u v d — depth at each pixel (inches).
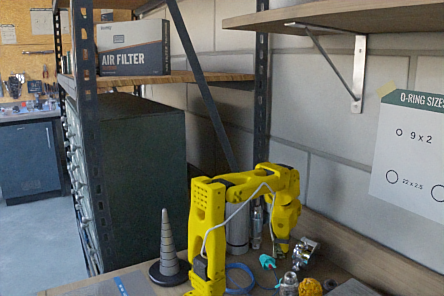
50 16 125.28
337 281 23.38
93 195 23.67
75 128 30.50
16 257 78.53
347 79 23.44
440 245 18.58
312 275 24.25
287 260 26.35
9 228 93.13
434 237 18.90
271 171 19.64
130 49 28.65
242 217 26.23
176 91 52.25
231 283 23.43
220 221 16.12
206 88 27.15
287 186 19.51
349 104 23.66
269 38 30.45
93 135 24.30
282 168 19.43
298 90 28.21
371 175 22.67
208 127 44.23
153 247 29.82
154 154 27.70
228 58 37.34
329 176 26.46
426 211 19.15
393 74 20.06
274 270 24.32
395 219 21.38
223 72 36.07
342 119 24.47
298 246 24.31
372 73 21.46
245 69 34.73
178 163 29.25
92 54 21.20
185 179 30.08
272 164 20.22
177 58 50.14
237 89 34.07
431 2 9.94
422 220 19.55
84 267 76.98
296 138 29.37
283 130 30.78
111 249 25.52
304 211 28.13
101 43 29.22
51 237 89.87
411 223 20.29
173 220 30.39
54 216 103.09
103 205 24.31
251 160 36.22
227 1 35.65
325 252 26.44
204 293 17.07
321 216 26.82
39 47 126.08
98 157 23.24
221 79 27.87
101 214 24.37
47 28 125.89
